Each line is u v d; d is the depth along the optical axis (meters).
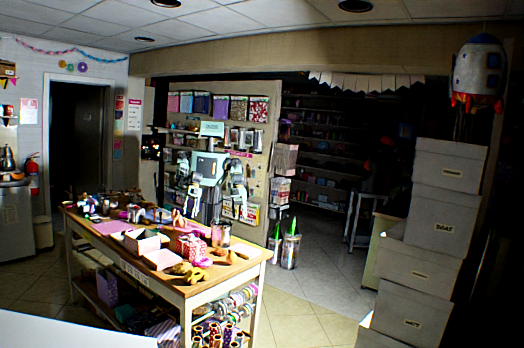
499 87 1.174
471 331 2.382
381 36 2.144
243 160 3.840
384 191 5.099
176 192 4.571
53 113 5.655
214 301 2.644
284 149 3.405
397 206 2.856
